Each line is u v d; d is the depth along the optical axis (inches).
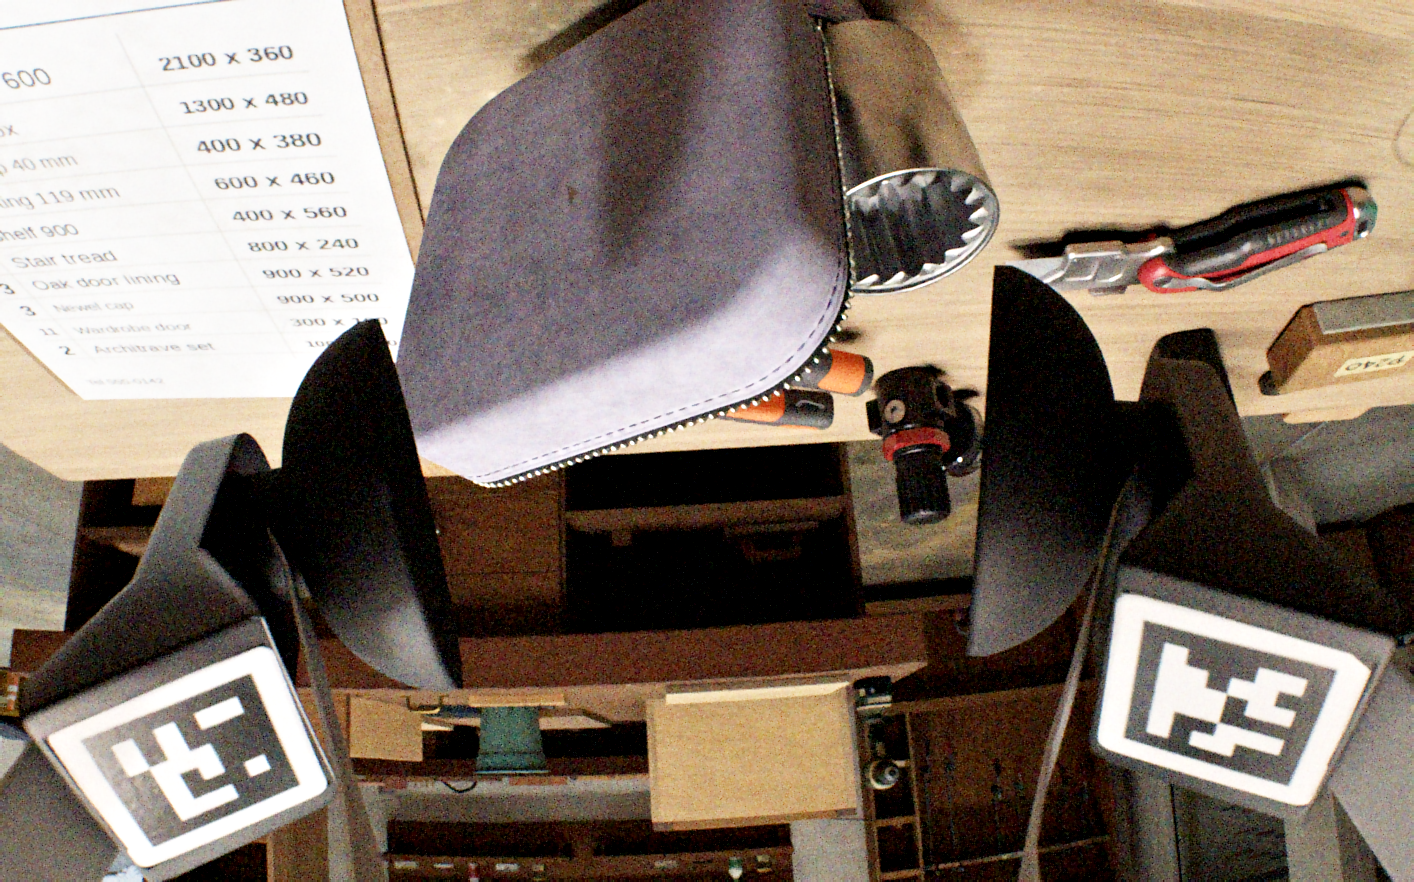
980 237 7.85
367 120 9.69
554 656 66.19
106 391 15.43
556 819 166.28
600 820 166.42
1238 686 2.07
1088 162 11.54
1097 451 2.87
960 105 10.45
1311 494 143.95
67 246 10.97
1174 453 2.74
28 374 14.76
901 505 16.93
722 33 6.38
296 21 8.11
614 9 8.77
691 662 66.17
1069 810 165.88
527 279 6.50
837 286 5.60
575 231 6.39
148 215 10.67
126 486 81.18
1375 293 15.29
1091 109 10.50
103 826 2.06
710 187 5.70
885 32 7.60
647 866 162.23
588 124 6.92
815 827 166.27
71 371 14.50
